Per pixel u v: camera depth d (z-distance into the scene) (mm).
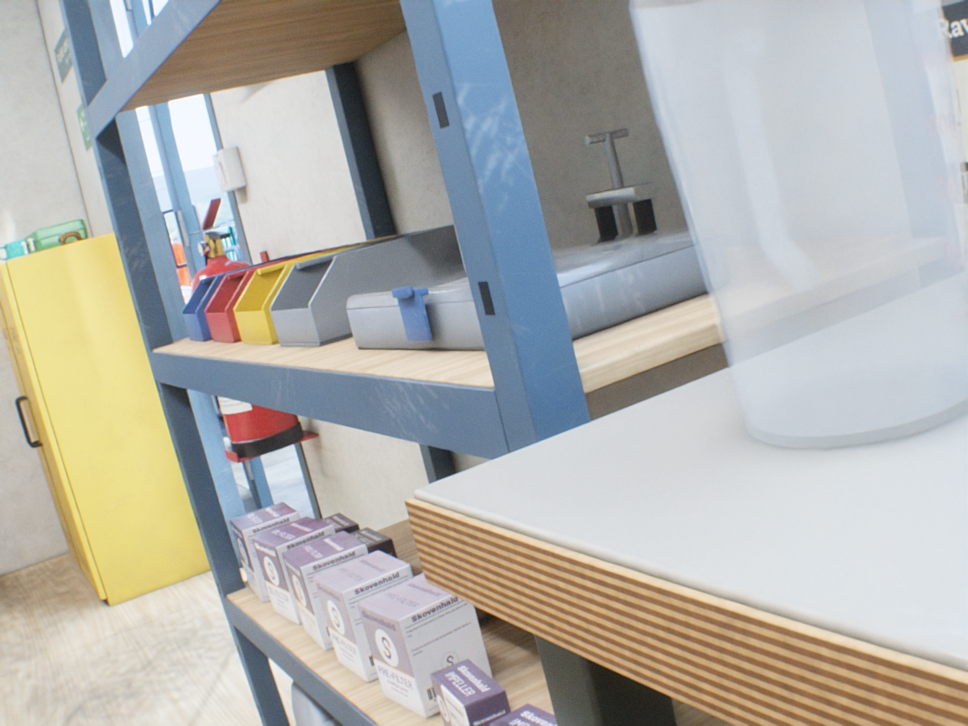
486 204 539
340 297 970
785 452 379
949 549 263
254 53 1252
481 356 693
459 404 626
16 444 3859
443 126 547
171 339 1433
